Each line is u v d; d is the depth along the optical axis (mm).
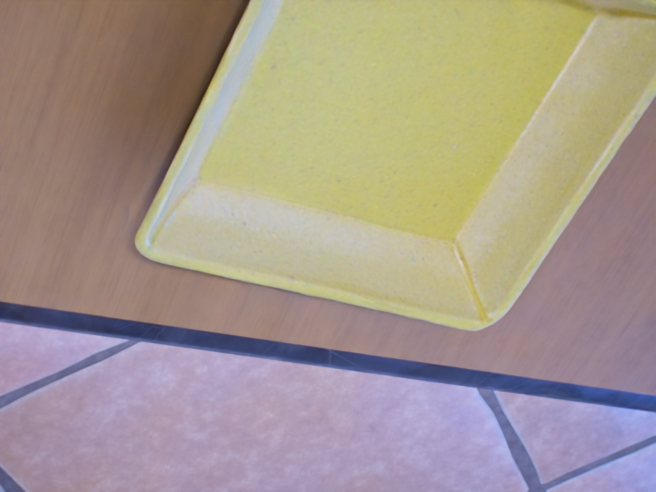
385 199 309
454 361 353
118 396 1354
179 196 291
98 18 272
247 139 291
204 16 276
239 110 286
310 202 305
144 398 1363
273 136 292
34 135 285
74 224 301
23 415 1343
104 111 285
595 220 333
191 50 281
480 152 306
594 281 346
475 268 319
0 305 311
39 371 1313
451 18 283
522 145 306
